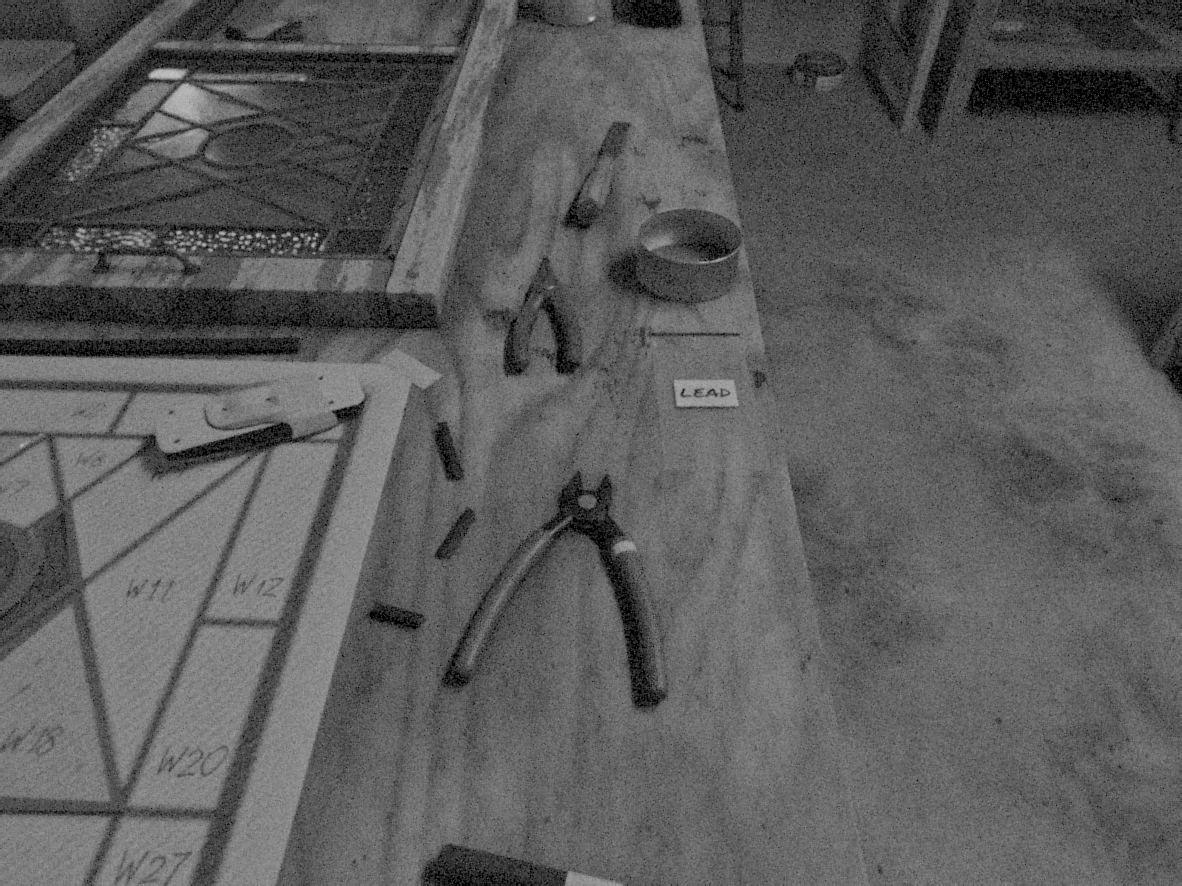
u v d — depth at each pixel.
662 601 0.478
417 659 0.451
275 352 0.633
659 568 0.495
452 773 0.407
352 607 0.474
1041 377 1.887
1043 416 1.795
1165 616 1.439
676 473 0.549
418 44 0.991
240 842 0.383
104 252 0.637
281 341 0.634
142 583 0.484
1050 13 2.669
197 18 1.088
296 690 0.437
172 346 0.629
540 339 0.649
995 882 1.135
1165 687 1.344
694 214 0.720
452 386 0.609
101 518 0.518
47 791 0.399
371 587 0.483
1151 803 1.212
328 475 0.545
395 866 0.376
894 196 2.467
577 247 0.743
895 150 2.678
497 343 0.645
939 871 1.145
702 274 0.666
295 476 0.545
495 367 0.624
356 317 0.651
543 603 0.477
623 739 0.420
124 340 0.634
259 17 1.151
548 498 0.533
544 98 0.968
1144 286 2.146
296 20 1.144
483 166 0.849
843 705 1.317
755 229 2.329
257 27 1.124
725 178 0.835
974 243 2.286
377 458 0.557
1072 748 1.270
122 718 0.425
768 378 0.618
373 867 0.376
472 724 0.425
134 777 0.404
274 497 0.532
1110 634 1.413
